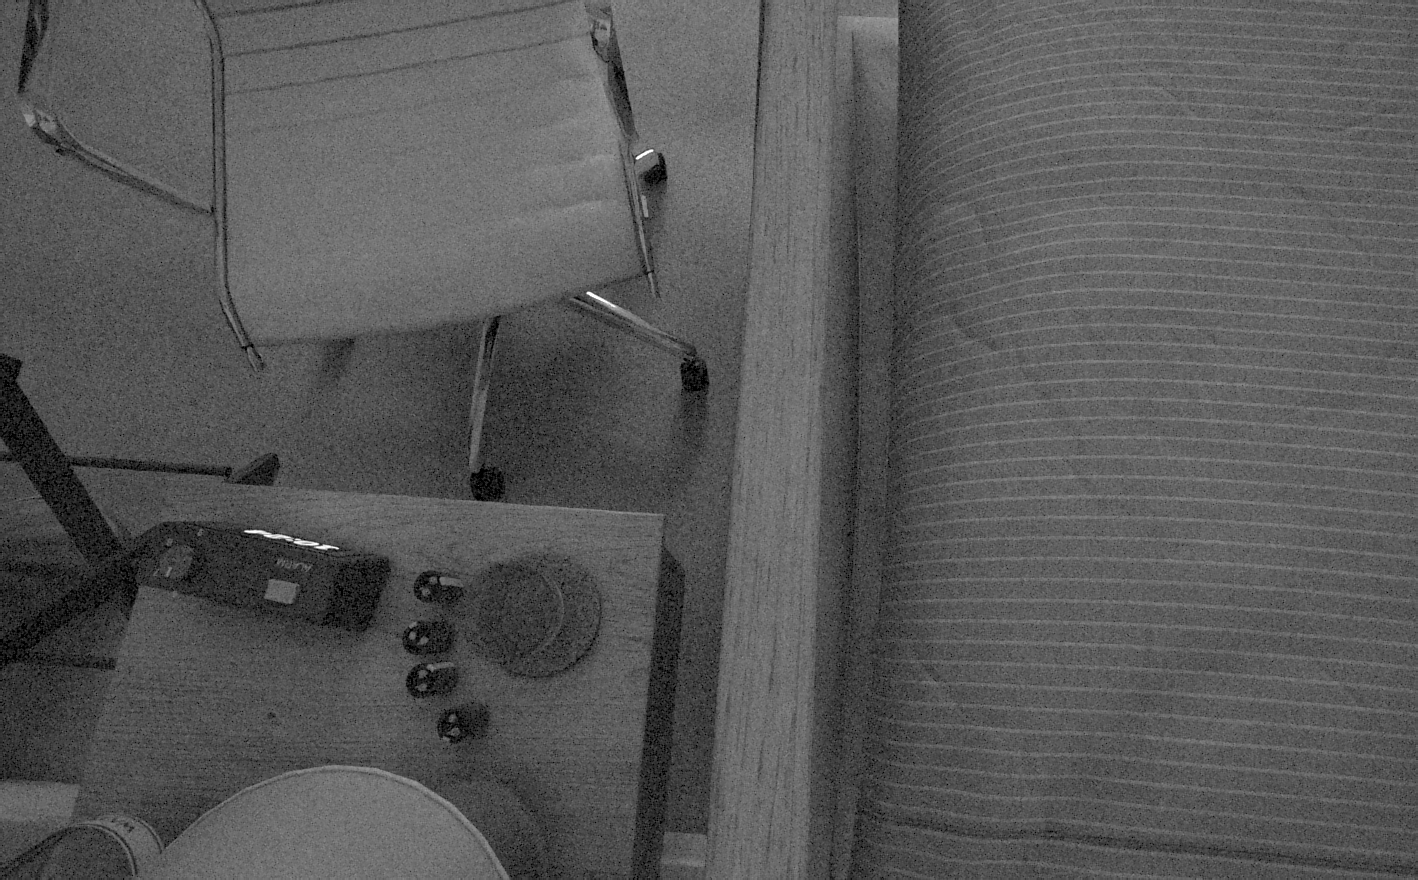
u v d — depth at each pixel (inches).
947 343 13.54
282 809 11.69
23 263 52.59
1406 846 10.12
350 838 11.21
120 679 21.84
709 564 45.95
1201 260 12.13
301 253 31.23
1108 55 13.59
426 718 21.43
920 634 12.17
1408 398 11.32
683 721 43.33
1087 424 11.68
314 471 47.94
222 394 49.55
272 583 19.54
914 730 11.86
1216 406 11.41
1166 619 10.76
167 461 48.25
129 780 21.05
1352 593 10.63
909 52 17.16
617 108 28.85
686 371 47.41
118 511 47.32
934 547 12.39
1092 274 12.28
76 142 24.42
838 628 20.71
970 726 11.41
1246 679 10.53
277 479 47.81
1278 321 11.75
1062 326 12.21
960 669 11.63
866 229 21.47
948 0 15.94
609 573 22.58
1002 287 13.01
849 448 22.17
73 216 53.66
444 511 23.19
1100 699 10.82
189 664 21.94
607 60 25.39
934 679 11.80
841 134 25.54
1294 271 12.00
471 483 45.49
